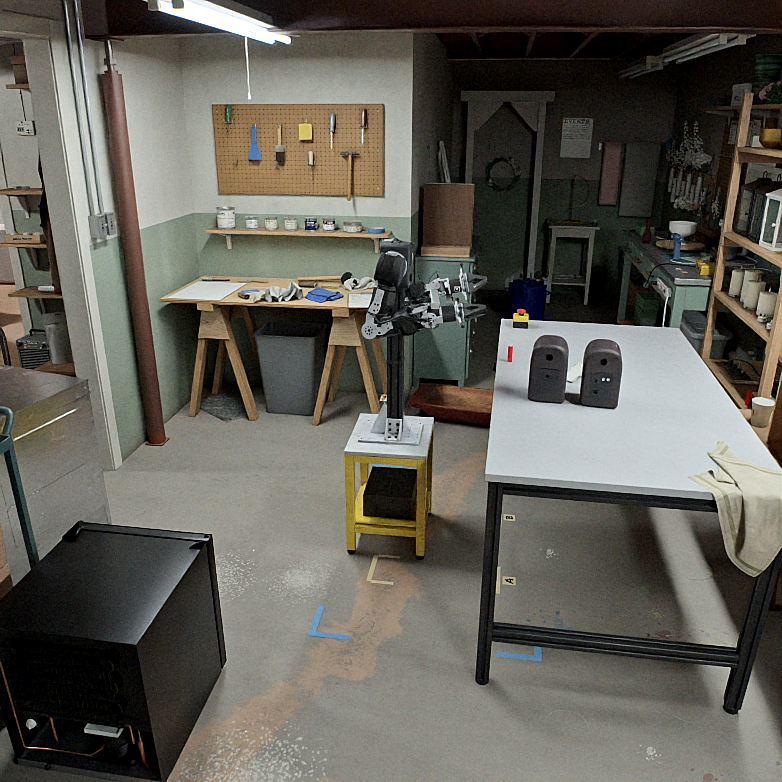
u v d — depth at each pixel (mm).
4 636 1682
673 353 2865
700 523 3055
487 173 6691
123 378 3538
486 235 6975
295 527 3021
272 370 4048
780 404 2342
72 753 1901
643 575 2707
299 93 3877
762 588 1890
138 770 1855
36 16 2682
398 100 3812
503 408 2317
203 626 2035
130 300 3474
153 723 1733
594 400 2312
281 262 4255
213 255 4306
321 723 2037
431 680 2199
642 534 2976
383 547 2884
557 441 2083
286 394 4101
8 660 1690
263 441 3815
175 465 3547
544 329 3176
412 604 2546
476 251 4475
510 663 2268
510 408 2317
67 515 2707
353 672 2229
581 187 6668
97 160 3178
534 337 3061
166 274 3929
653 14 2702
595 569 2745
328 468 3528
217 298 3757
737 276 3341
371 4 2847
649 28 2671
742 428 2173
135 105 3471
